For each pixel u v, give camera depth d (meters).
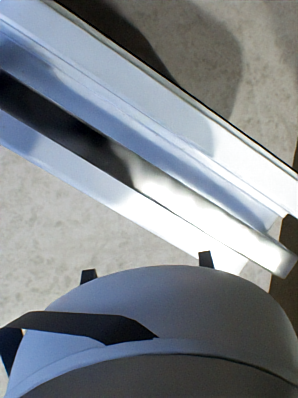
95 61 0.207
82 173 0.241
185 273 0.153
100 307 0.144
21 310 0.344
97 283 0.156
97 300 0.147
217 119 0.230
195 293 0.144
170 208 0.221
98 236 0.354
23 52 0.221
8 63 0.220
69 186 0.342
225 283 0.151
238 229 0.233
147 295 0.144
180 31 0.351
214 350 0.107
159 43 0.347
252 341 0.131
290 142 0.391
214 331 0.131
